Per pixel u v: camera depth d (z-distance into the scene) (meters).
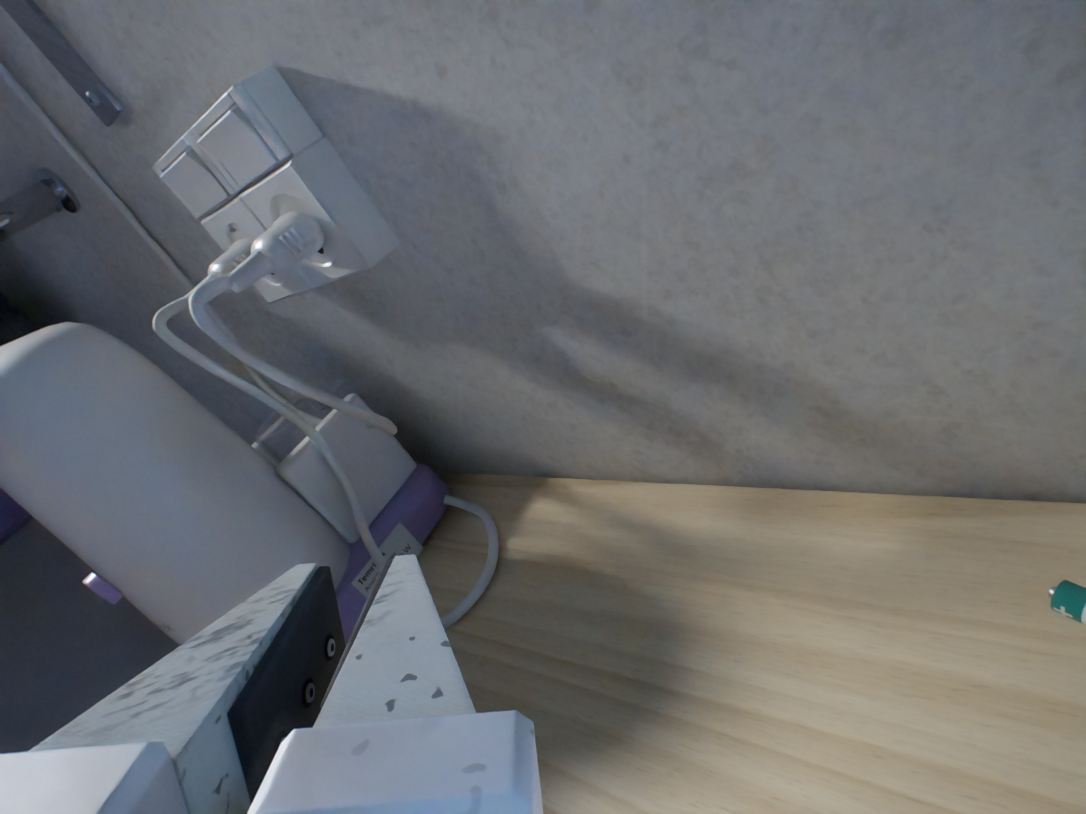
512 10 0.211
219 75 0.306
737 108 0.197
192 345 0.577
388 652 0.077
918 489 0.267
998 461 0.238
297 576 0.099
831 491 0.288
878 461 0.267
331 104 0.282
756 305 0.244
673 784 0.225
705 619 0.270
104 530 0.313
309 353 0.468
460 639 0.336
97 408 0.302
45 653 0.980
